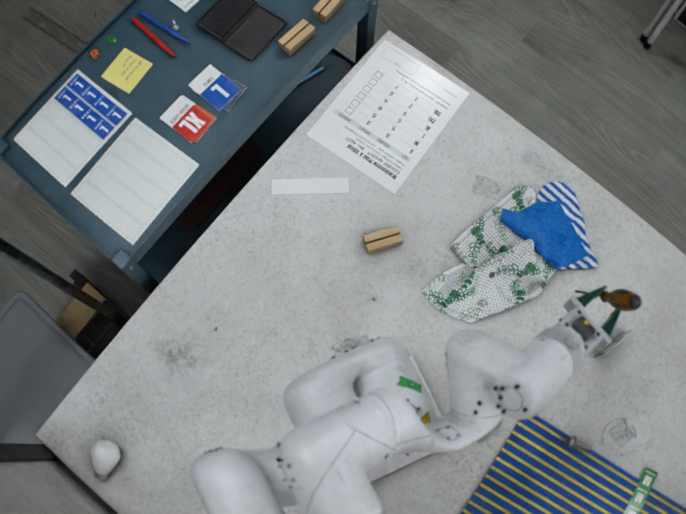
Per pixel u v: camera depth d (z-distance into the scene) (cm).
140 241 126.5
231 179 166.2
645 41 236.0
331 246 139.1
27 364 168.5
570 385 132.8
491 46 235.4
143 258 161.8
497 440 130.3
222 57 135.6
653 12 241.1
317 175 142.5
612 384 132.9
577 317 99.3
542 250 136.0
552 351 90.4
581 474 128.3
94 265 215.6
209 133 131.7
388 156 143.6
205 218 163.9
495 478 128.2
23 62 233.1
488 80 232.2
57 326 171.0
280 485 88.4
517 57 234.6
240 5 137.0
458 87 147.6
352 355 99.8
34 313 171.7
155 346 134.0
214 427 130.4
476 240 138.7
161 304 135.9
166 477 128.0
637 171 225.1
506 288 136.7
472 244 138.7
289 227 139.9
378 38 235.5
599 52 235.9
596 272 138.3
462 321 135.7
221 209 164.8
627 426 130.8
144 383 132.2
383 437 81.8
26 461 116.6
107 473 125.5
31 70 232.3
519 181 142.7
